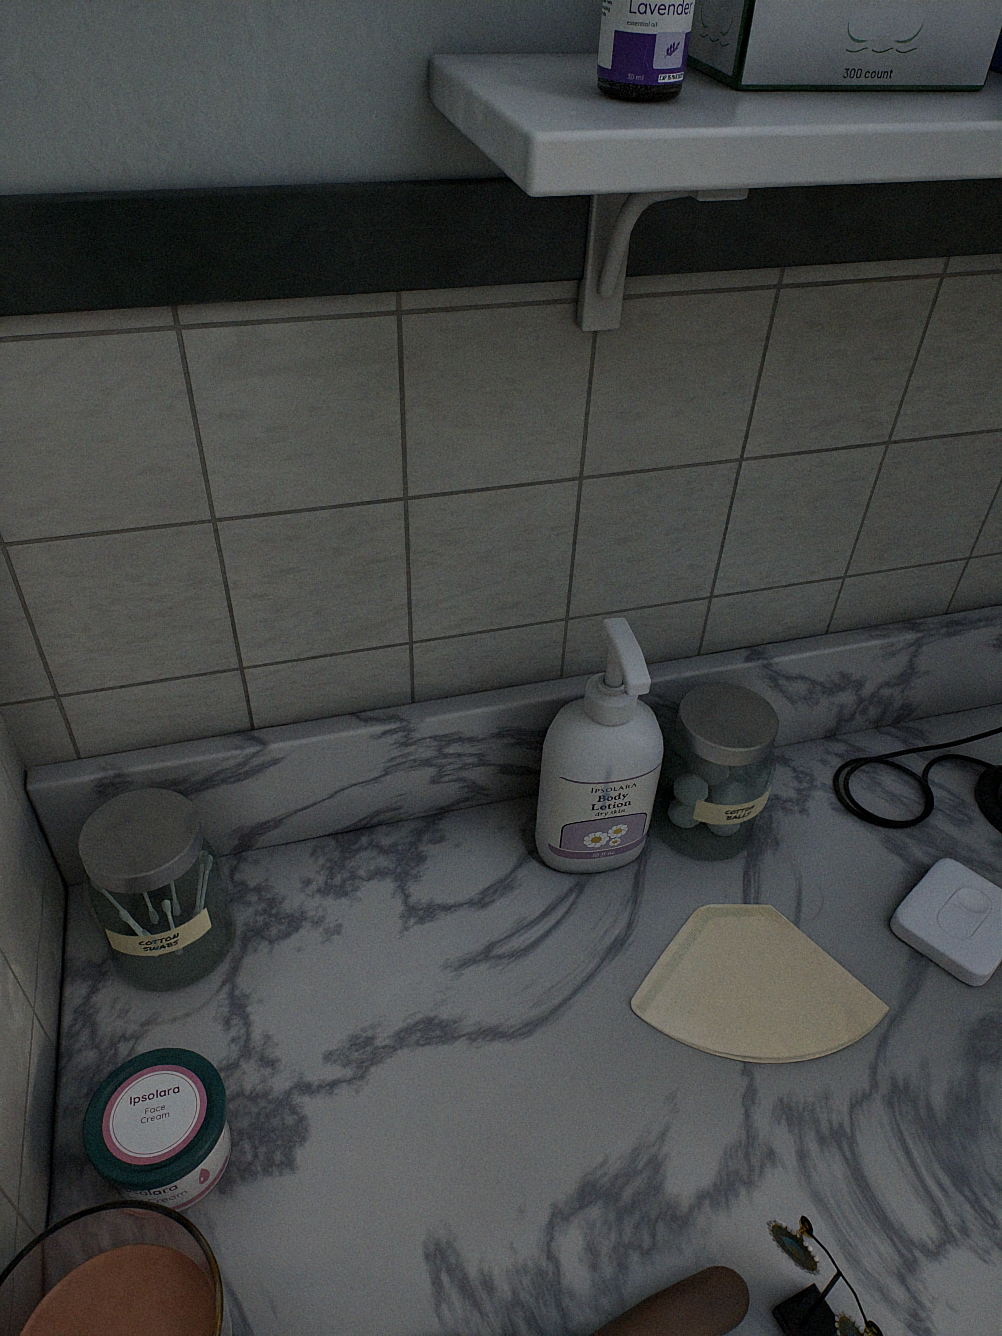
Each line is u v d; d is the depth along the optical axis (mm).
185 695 604
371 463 538
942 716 822
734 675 711
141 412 483
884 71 384
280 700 629
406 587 600
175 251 434
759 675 719
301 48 405
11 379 456
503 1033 588
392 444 534
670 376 557
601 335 528
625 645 560
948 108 370
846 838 716
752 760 635
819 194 504
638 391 557
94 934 629
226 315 465
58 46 382
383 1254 494
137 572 540
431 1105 553
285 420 508
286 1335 466
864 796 748
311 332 482
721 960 631
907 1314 483
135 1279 381
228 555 549
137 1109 494
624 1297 484
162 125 408
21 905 550
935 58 385
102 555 527
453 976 616
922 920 643
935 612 762
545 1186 522
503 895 665
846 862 698
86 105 396
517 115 330
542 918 652
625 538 624
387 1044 580
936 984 625
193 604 564
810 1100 564
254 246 442
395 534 572
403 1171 525
